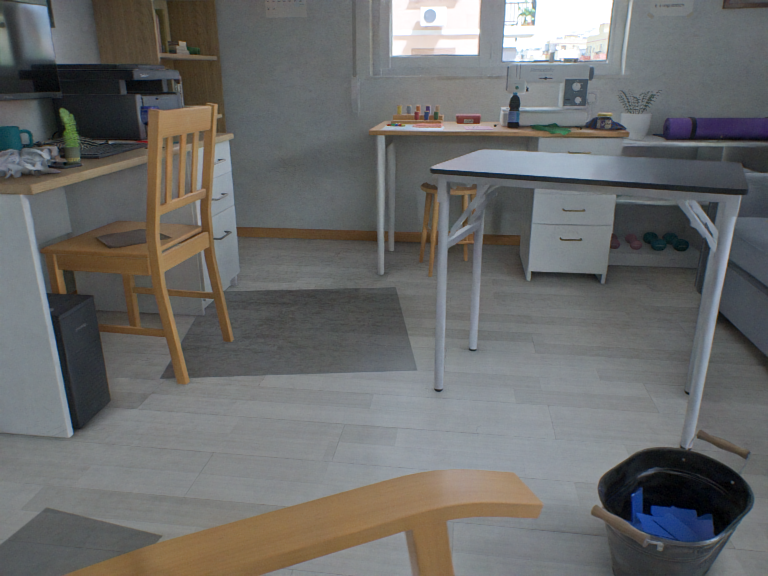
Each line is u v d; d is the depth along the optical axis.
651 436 1.786
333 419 1.880
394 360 2.262
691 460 1.386
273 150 3.778
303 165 3.783
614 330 2.515
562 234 2.999
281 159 3.790
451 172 1.725
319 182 3.804
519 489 0.690
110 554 1.359
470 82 3.491
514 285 3.049
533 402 1.971
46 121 2.585
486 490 0.666
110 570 0.567
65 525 1.447
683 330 2.513
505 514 0.658
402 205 3.778
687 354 2.300
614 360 2.255
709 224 1.765
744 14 3.199
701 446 1.738
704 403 1.962
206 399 1.999
